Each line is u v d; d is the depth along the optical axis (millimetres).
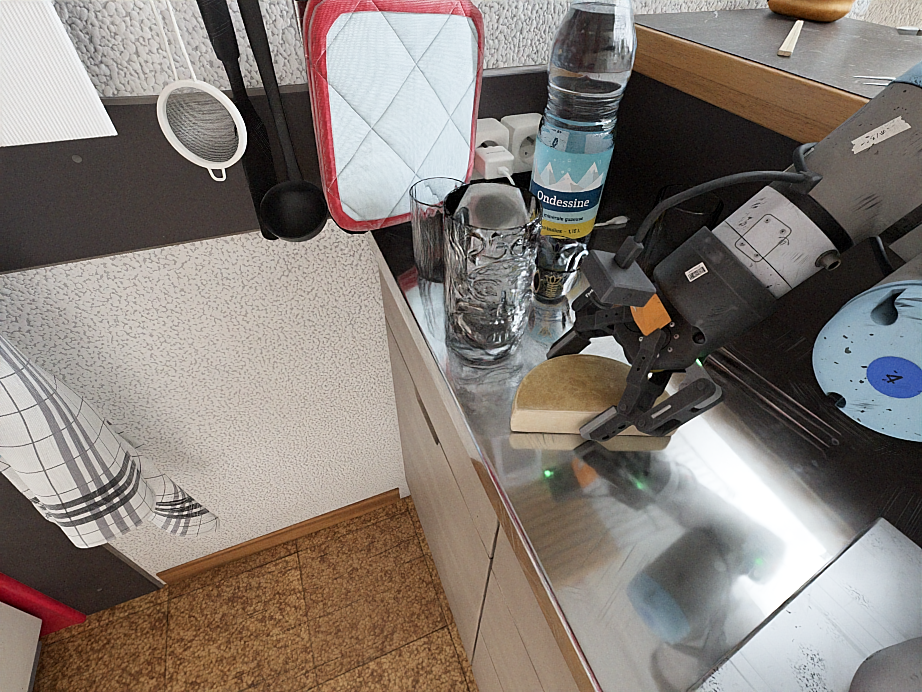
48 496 508
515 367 432
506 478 349
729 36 523
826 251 271
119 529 583
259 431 876
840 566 301
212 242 601
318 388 860
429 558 1166
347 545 1184
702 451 371
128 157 496
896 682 230
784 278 283
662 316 316
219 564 1129
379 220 505
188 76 476
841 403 202
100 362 653
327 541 1190
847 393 194
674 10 633
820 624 276
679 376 429
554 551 311
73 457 508
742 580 302
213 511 988
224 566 1139
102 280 579
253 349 742
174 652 1009
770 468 362
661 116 571
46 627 1007
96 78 450
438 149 517
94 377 665
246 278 654
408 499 1278
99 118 388
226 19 374
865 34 554
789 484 353
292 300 708
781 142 445
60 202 500
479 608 650
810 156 272
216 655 1007
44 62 352
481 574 574
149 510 618
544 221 514
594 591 294
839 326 187
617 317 358
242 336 717
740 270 282
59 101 371
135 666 989
